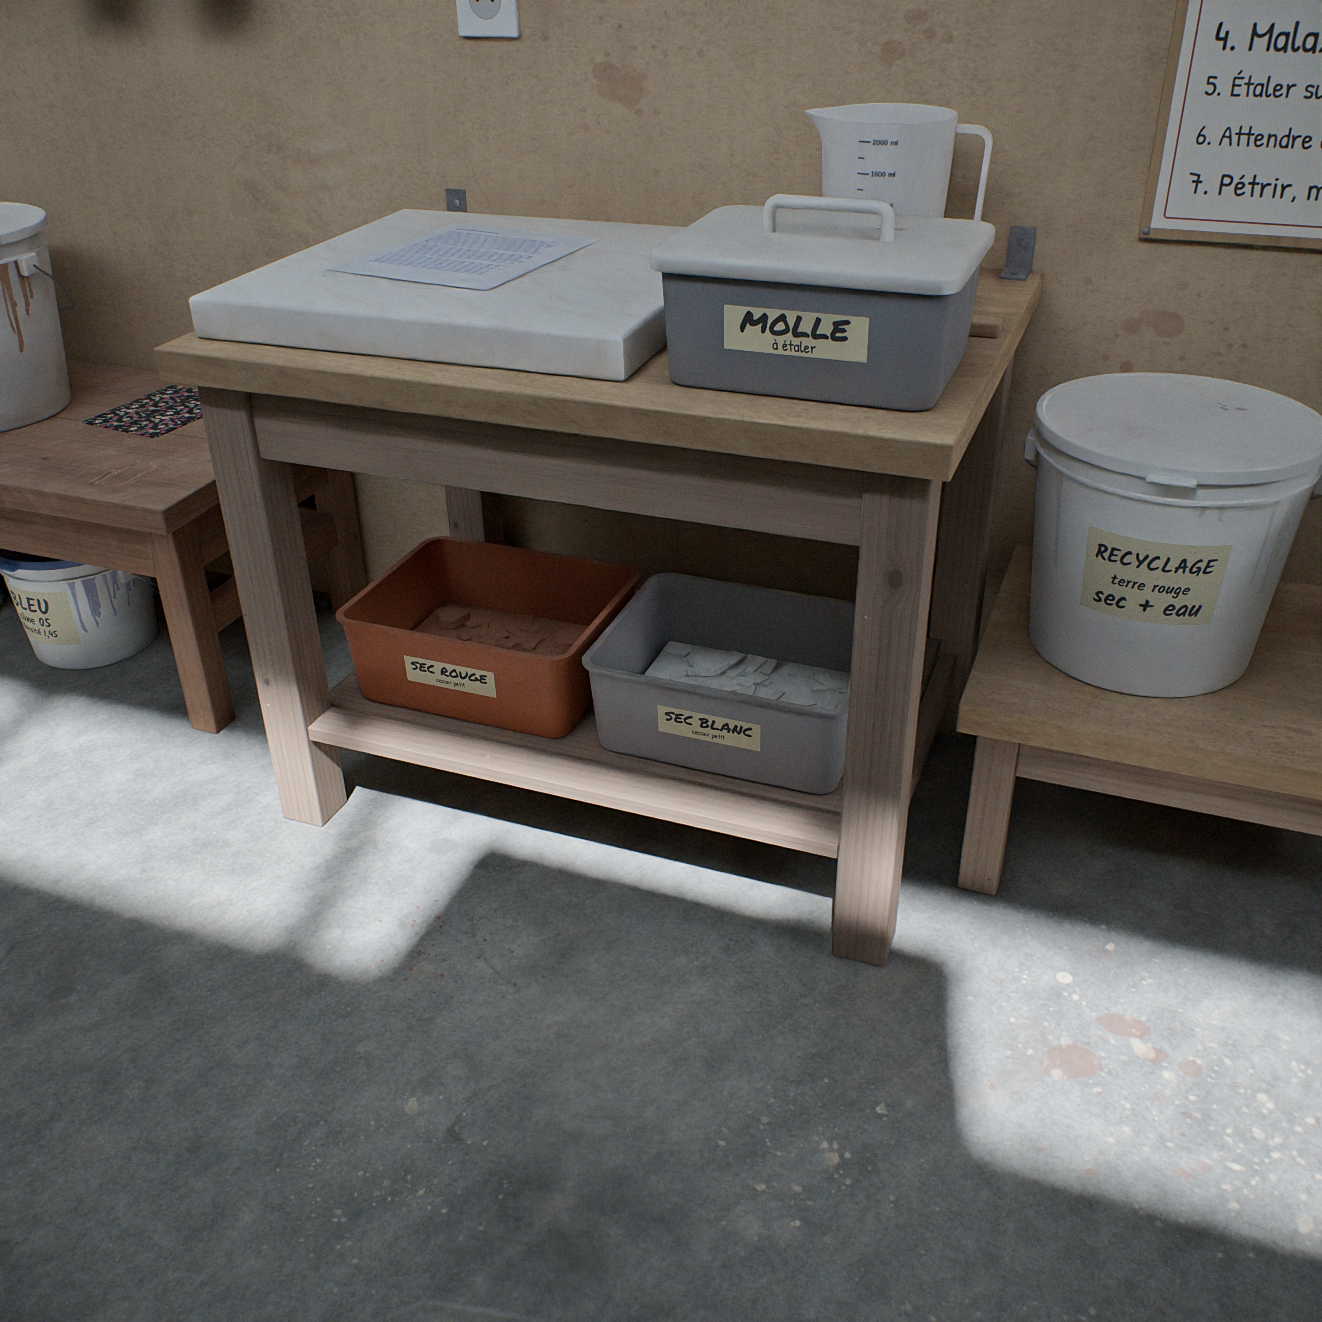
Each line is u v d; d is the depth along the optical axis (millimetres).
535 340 1245
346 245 1534
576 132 1681
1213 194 1443
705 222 1254
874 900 1398
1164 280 1513
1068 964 1440
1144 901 1526
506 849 1627
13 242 1796
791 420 1145
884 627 1234
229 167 1892
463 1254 1148
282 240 1919
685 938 1485
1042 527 1410
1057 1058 1327
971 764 1766
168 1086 1314
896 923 1476
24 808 1715
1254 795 1363
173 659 2039
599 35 1611
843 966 1443
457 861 1608
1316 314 1473
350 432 1361
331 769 1665
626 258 1464
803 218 1262
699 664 1606
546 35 1635
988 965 1441
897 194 1393
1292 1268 1124
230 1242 1162
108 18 1846
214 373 1340
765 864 1594
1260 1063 1317
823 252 1147
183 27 1811
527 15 1631
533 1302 1108
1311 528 1587
